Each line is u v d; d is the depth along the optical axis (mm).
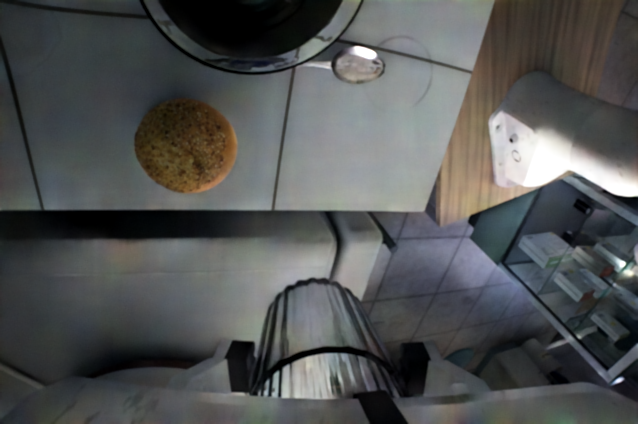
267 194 301
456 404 94
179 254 308
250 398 100
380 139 303
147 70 217
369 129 295
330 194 321
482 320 2287
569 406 88
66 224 285
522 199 1293
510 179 599
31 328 302
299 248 346
